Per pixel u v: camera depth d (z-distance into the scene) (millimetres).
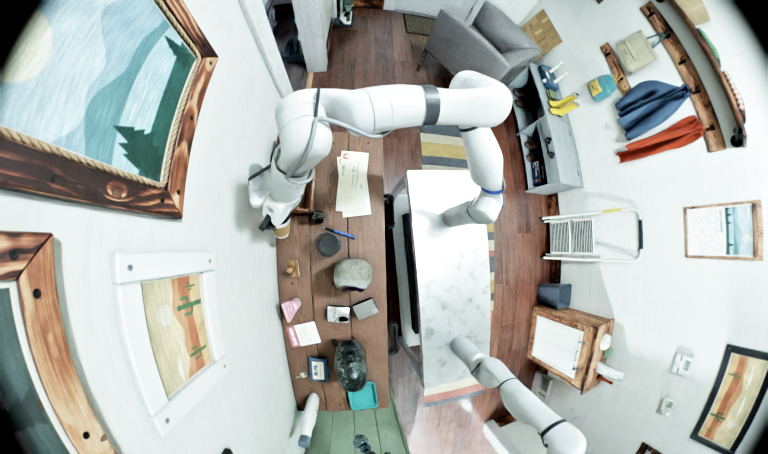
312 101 235
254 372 463
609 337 1053
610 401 945
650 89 573
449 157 1716
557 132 1405
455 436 1711
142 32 90
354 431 835
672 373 531
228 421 291
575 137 1433
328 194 769
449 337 954
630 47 580
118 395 95
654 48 446
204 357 275
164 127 191
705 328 389
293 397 720
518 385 508
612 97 953
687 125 433
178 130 216
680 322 574
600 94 995
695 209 509
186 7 127
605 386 1041
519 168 1839
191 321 262
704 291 440
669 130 571
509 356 1800
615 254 1161
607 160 1158
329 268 766
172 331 214
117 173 125
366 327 782
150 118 160
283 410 589
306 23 1002
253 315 519
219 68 287
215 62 251
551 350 1514
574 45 1091
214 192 359
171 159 215
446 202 959
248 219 523
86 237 95
